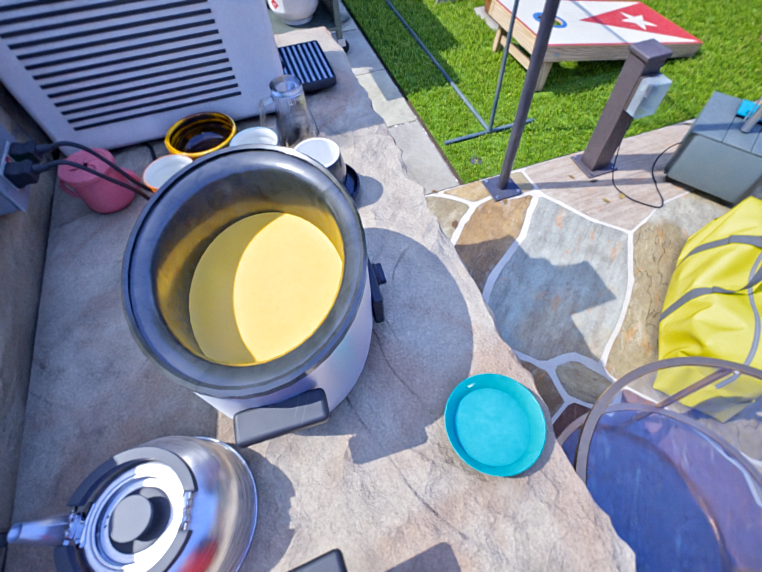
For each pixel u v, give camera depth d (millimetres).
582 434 885
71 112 706
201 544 381
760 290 1342
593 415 907
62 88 674
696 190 1969
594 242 1810
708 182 1852
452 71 2536
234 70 745
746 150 1677
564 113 2315
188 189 501
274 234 566
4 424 490
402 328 580
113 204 695
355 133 820
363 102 877
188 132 785
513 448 484
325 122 842
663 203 1919
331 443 497
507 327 1592
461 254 1790
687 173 1882
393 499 463
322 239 559
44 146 593
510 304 1648
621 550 432
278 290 516
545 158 2114
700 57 2573
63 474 485
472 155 2139
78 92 685
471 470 477
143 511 380
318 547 439
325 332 388
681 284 1468
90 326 593
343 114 855
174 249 489
